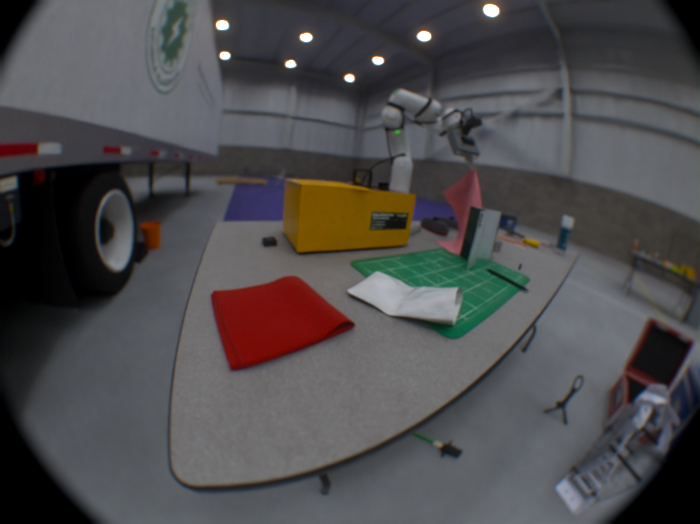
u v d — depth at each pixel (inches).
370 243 23.38
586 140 192.24
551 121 241.12
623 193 145.25
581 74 163.34
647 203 107.79
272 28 364.21
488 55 309.28
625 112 114.85
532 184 289.62
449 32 315.73
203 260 15.64
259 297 12.14
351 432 5.34
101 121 25.05
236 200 204.44
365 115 762.37
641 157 108.58
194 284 12.16
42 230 12.44
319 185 18.96
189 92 92.41
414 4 257.04
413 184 559.94
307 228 19.57
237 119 583.50
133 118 40.74
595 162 184.42
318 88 670.09
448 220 39.83
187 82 83.69
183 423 3.94
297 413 5.82
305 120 687.84
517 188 316.44
